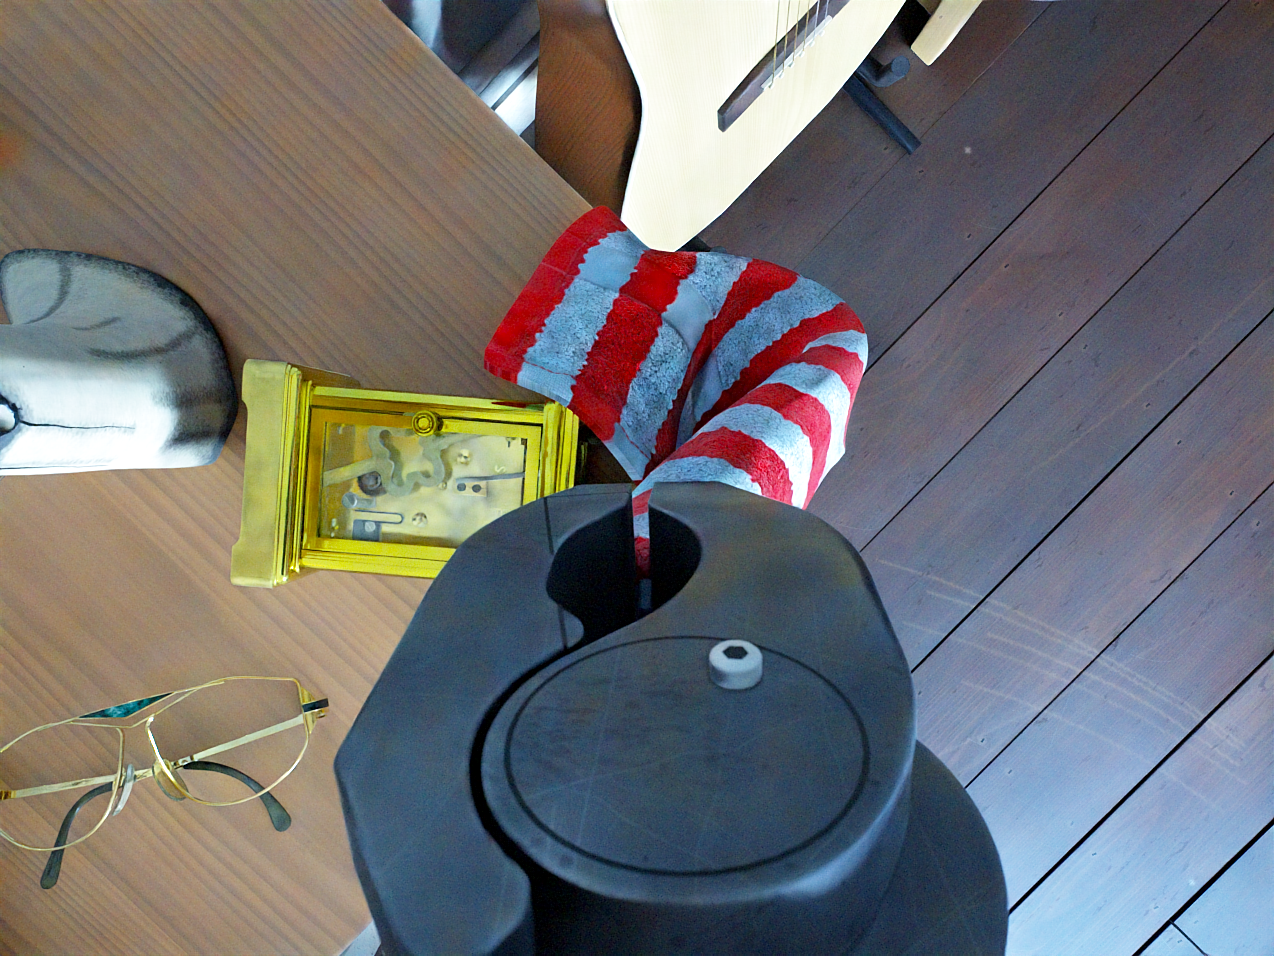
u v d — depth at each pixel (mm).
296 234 354
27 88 353
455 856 75
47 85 353
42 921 367
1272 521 973
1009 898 993
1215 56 954
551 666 101
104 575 361
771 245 966
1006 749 986
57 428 244
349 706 362
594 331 305
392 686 99
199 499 359
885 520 977
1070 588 978
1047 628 980
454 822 79
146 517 360
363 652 361
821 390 308
